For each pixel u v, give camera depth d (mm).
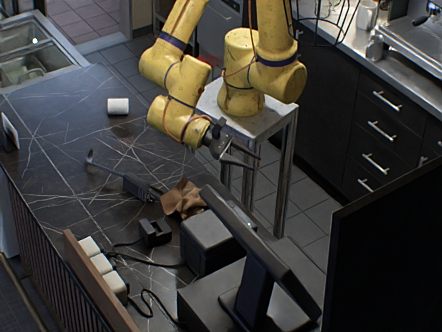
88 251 2195
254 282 1891
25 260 3361
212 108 2951
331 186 4091
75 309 2823
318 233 3817
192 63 2324
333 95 3715
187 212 2477
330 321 1076
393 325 1208
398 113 3347
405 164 3413
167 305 2175
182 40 2412
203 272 2211
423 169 1066
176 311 2159
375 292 1119
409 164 3395
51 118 2879
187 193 2520
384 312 1167
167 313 2145
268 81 2715
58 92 3024
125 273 2266
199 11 2413
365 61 3399
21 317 3289
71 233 2221
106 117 2899
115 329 2077
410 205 1070
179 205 2425
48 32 3480
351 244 1018
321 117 3858
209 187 1859
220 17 4410
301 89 2786
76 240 2199
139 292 2209
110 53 5128
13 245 3474
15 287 3427
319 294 2084
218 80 3114
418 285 1199
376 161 3588
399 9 3442
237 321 1976
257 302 1900
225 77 2741
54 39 3416
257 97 2920
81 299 2692
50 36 3472
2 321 3262
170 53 2405
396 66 3354
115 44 5228
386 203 1027
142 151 2741
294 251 2214
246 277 1918
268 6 2499
